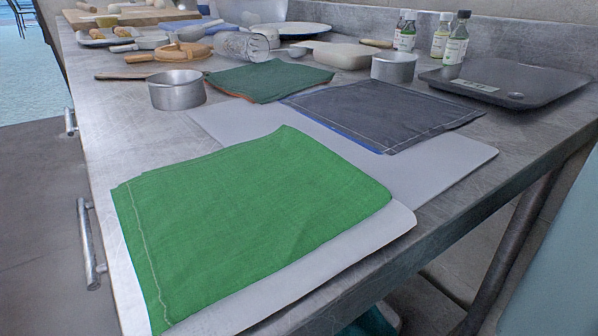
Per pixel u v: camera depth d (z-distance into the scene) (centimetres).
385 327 75.2
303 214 20.7
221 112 38.2
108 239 20.3
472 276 83.7
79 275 120.4
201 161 27.5
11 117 256.4
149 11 124.1
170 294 15.9
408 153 29.2
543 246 24.5
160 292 16.2
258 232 19.6
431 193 23.9
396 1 76.7
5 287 115.9
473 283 84.2
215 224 20.3
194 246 18.6
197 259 17.8
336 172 24.0
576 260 22.4
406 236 20.5
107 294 113.2
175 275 16.9
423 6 71.4
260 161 26.4
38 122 247.4
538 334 26.6
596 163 19.9
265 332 15.0
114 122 36.7
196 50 63.6
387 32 77.7
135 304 16.3
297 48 62.5
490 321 83.5
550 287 24.5
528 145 31.3
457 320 81.1
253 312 15.3
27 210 154.2
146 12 120.7
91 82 50.6
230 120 36.1
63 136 225.5
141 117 37.9
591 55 48.2
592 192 20.4
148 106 41.1
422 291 88.6
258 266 17.2
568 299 23.7
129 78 51.8
